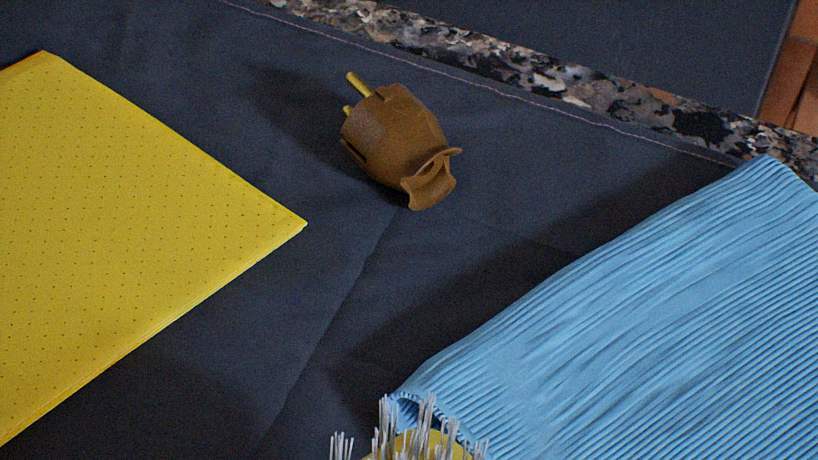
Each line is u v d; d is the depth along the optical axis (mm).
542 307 558
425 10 1181
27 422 521
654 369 547
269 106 653
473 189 631
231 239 584
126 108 632
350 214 612
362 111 608
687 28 1108
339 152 637
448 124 658
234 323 565
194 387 543
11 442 518
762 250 597
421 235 608
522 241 612
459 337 573
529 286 595
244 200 600
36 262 567
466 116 662
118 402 535
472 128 657
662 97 687
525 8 1147
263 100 656
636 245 588
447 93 672
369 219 611
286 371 551
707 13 1095
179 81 659
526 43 1167
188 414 534
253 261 580
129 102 640
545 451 515
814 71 1375
